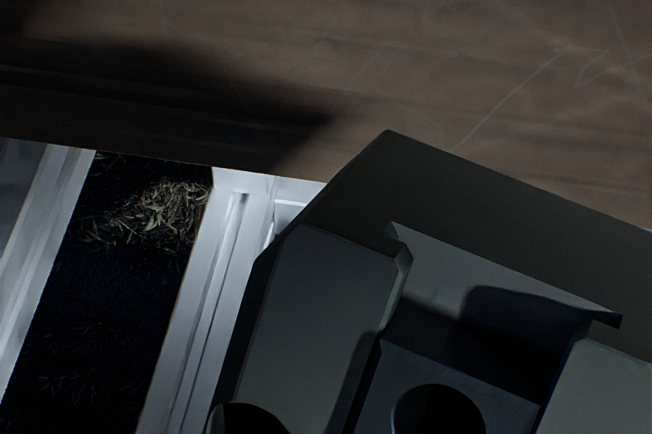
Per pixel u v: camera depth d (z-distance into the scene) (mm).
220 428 88
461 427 81
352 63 151
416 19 144
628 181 157
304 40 150
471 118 154
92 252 1246
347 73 152
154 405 816
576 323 80
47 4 153
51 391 1448
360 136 160
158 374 829
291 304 80
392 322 80
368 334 79
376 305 78
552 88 148
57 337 1357
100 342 1335
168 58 156
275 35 150
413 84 151
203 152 167
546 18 140
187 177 1135
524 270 80
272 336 81
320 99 156
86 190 1164
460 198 87
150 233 1205
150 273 1256
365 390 79
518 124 153
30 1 153
